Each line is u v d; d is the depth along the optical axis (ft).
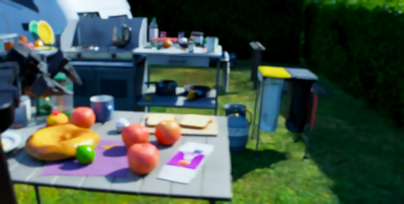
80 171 2.856
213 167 3.055
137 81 8.347
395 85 10.706
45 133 3.315
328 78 18.306
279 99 8.360
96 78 7.918
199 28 21.973
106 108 4.019
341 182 7.494
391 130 10.638
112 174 2.838
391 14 10.748
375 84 12.360
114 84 7.948
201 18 21.557
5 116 1.835
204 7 21.358
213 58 20.554
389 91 11.267
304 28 22.374
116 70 7.813
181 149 3.320
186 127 3.887
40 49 8.062
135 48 8.697
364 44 13.015
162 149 3.382
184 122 3.934
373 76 12.609
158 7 21.463
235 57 21.360
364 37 13.080
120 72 7.842
